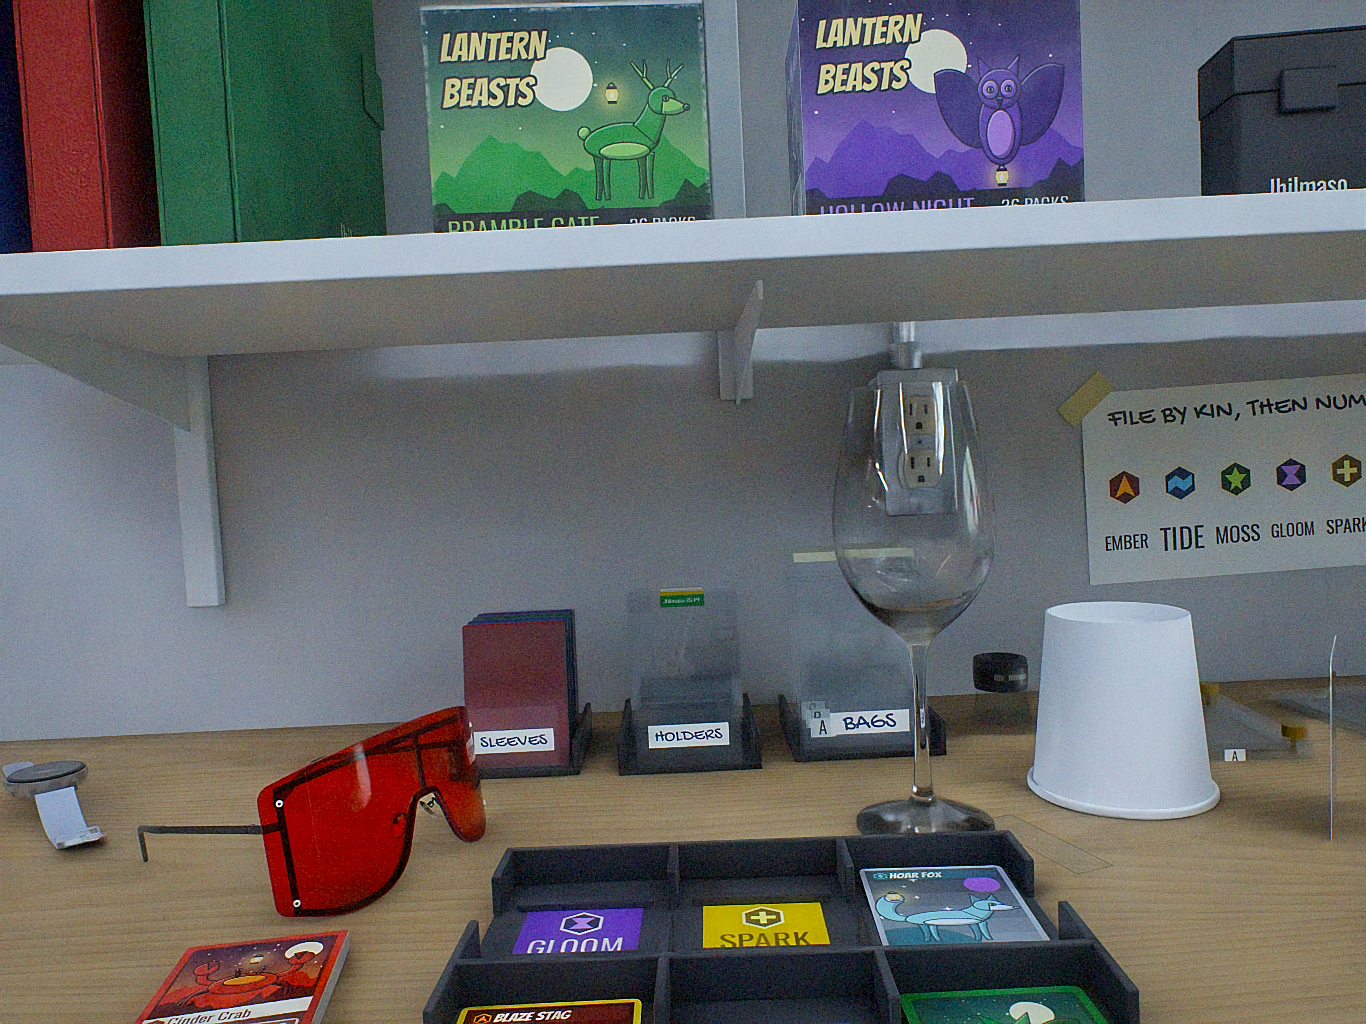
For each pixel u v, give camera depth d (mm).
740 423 768
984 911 398
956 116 516
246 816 574
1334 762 493
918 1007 332
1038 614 777
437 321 620
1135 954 373
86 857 522
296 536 771
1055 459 770
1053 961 344
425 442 768
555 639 636
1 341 542
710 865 451
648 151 519
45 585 773
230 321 581
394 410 766
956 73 515
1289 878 430
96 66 470
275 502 770
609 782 603
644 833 518
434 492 770
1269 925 390
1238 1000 340
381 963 394
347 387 765
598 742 691
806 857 449
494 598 774
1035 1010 327
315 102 587
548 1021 334
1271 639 779
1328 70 521
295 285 482
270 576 773
